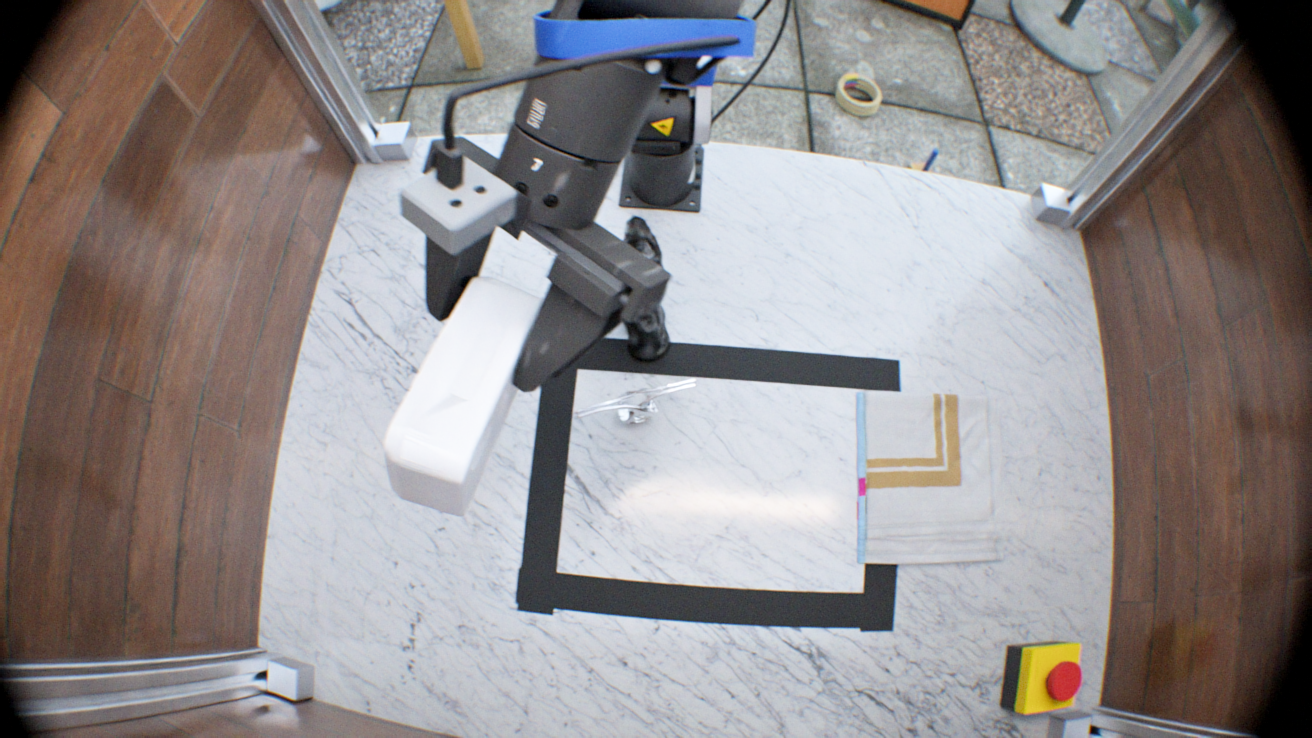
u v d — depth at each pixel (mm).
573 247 292
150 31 307
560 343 316
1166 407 487
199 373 467
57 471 292
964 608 551
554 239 296
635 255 299
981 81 1691
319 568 579
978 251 655
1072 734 471
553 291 306
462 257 331
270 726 418
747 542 579
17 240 234
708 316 639
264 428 582
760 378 620
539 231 298
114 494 356
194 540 462
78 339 310
